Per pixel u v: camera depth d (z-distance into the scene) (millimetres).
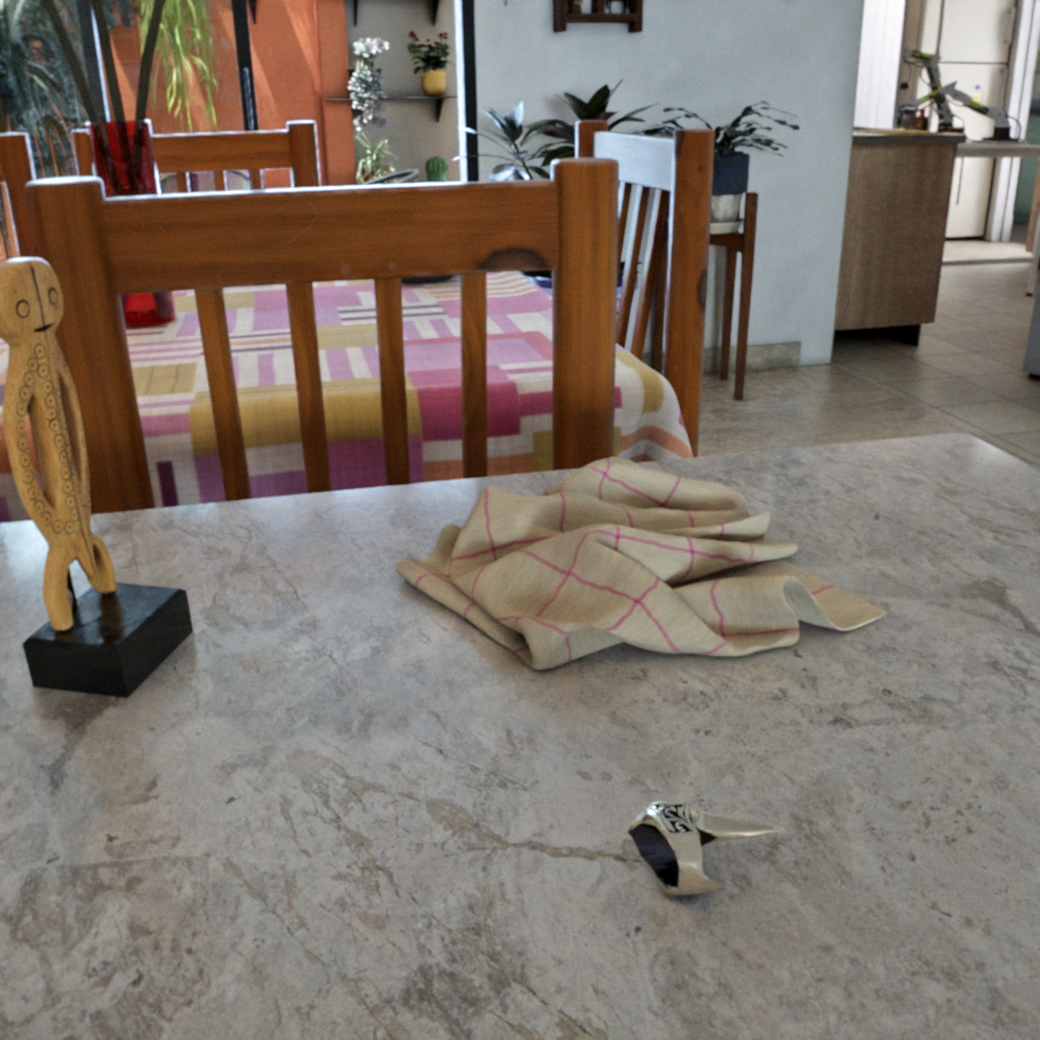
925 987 294
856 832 358
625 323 1685
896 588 530
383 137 4965
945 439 748
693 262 1471
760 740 410
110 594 481
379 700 441
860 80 5141
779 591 462
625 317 1681
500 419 1138
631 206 3732
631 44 3508
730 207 3497
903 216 4188
